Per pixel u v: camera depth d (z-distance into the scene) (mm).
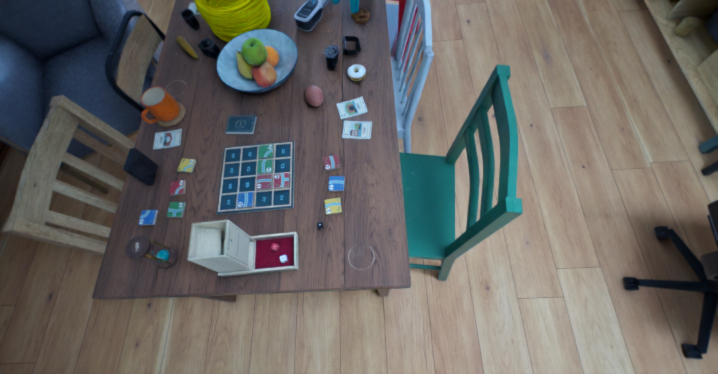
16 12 1546
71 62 1636
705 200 1652
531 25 2193
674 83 1938
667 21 1974
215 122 1133
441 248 1193
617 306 1489
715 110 1715
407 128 1392
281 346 1517
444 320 1514
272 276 910
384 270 896
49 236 901
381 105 1115
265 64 1107
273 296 1608
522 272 1574
